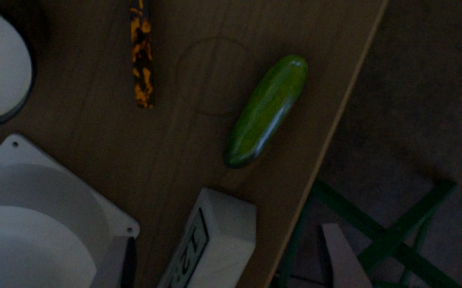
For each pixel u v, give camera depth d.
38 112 0.605
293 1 0.573
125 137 0.614
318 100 0.604
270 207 0.641
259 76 0.596
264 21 0.579
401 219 1.226
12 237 0.554
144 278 0.666
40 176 0.600
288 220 0.646
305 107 0.607
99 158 0.621
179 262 0.623
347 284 0.250
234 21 0.579
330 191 1.310
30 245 0.553
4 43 0.492
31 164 0.615
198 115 0.608
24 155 0.613
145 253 0.656
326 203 1.299
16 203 0.556
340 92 0.602
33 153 0.612
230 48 0.587
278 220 0.646
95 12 0.574
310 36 0.584
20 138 0.607
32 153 0.612
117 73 0.593
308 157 0.623
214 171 0.627
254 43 0.586
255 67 0.593
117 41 0.583
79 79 0.595
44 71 0.592
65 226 0.559
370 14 0.578
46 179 0.598
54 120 0.608
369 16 0.578
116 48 0.585
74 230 0.565
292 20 0.579
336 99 0.604
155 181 0.630
